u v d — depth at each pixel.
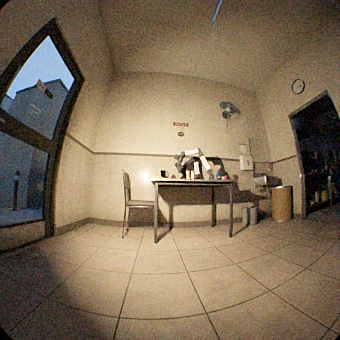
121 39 1.688
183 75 2.690
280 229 1.435
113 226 1.882
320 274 0.364
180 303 0.465
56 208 1.103
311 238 0.875
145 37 1.716
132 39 1.726
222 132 2.517
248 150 2.538
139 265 0.842
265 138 2.691
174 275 0.734
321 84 1.138
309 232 1.038
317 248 0.652
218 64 2.300
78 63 1.151
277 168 2.411
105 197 1.984
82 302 0.356
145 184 2.121
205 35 1.658
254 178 2.388
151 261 0.925
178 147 2.320
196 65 2.381
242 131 2.607
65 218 1.251
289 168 2.080
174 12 1.253
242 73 2.430
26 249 0.571
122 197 2.027
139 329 0.286
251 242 1.205
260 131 2.704
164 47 1.962
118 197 2.017
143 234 1.640
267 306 0.334
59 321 0.196
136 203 1.515
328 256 0.475
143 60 2.255
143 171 2.155
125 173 1.620
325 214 1.507
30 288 0.273
